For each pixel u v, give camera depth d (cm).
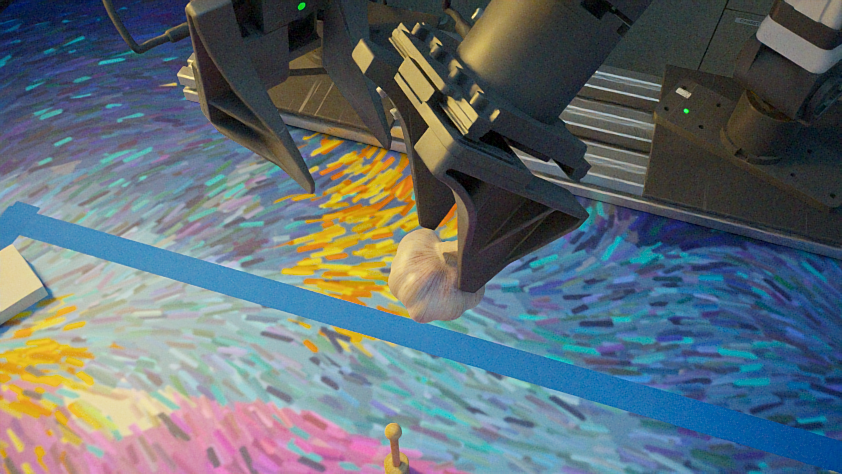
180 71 79.3
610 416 61.6
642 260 70.6
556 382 63.3
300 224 72.7
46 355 64.3
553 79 30.2
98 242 71.2
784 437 60.7
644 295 68.4
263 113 39.2
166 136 79.2
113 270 69.4
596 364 64.3
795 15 56.1
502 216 34.4
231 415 61.3
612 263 70.4
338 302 67.6
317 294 68.1
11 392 62.3
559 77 30.3
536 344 65.3
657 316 67.1
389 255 70.7
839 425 61.3
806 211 68.5
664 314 67.2
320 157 77.7
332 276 69.2
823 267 70.4
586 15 28.9
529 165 73.4
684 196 69.3
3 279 66.8
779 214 68.2
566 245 71.5
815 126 74.7
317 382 63.1
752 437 60.6
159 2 92.2
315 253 70.7
